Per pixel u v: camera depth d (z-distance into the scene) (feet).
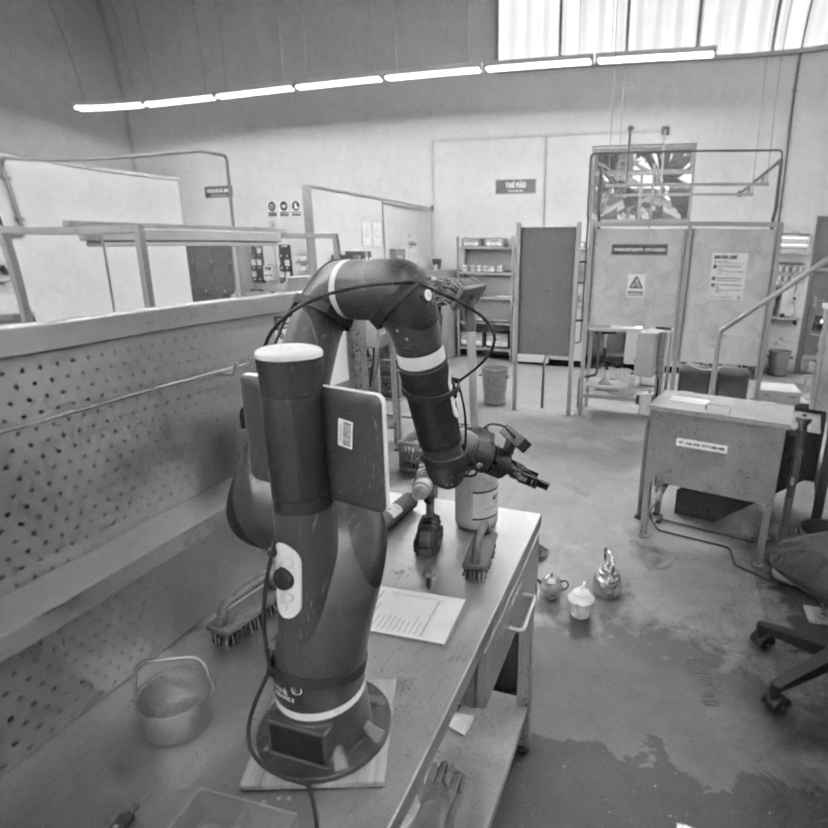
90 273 14.254
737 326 16.418
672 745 6.178
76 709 2.965
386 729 2.869
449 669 3.383
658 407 9.844
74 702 2.949
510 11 24.711
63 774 2.691
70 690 2.920
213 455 3.762
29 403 2.586
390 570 4.408
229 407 3.860
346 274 3.091
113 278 14.900
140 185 15.352
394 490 12.662
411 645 3.584
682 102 23.767
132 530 3.175
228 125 30.496
